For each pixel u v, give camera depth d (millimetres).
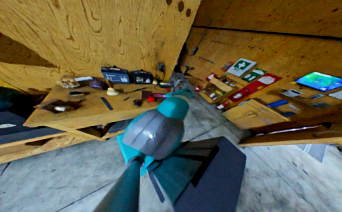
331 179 1571
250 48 1761
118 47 542
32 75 503
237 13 1829
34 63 461
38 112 344
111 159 838
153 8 447
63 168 700
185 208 109
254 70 1768
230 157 191
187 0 469
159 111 133
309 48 1222
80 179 682
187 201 115
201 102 2447
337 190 1408
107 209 60
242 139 1698
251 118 1682
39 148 694
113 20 431
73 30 411
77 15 377
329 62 1124
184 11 507
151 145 92
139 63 696
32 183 603
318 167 1733
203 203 118
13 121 394
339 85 1064
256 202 925
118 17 428
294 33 1300
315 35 1148
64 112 375
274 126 1684
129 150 401
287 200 1040
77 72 581
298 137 1043
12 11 315
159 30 544
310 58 1230
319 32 1141
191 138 1335
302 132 1203
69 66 533
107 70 562
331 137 798
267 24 1507
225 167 169
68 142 780
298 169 1515
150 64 743
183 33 617
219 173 157
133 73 658
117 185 105
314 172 1580
